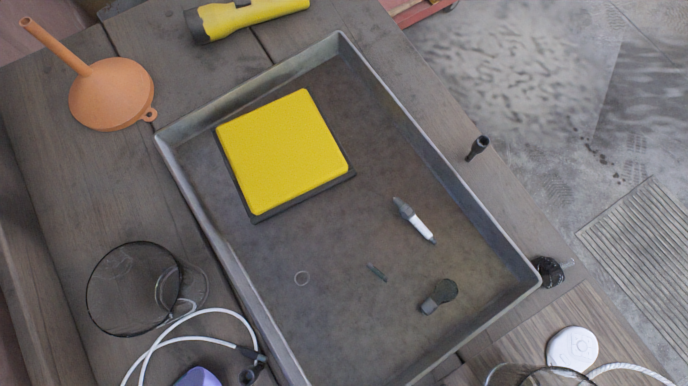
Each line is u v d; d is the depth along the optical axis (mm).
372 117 471
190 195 417
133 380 387
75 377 362
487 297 405
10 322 363
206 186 447
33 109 483
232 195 443
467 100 1423
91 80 438
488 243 422
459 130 467
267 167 427
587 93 1426
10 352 346
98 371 390
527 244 423
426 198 439
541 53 1482
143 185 450
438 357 360
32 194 449
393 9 1393
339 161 428
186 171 452
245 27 517
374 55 501
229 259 402
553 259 392
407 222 431
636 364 384
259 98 481
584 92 1427
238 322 402
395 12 1393
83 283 417
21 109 484
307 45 507
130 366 391
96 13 1283
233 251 423
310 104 451
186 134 459
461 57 1481
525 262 383
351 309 403
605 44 1490
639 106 1406
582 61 1468
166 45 510
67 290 415
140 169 457
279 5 494
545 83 1441
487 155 456
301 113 447
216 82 492
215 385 338
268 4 490
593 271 1228
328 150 433
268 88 479
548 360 382
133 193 447
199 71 497
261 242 426
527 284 389
